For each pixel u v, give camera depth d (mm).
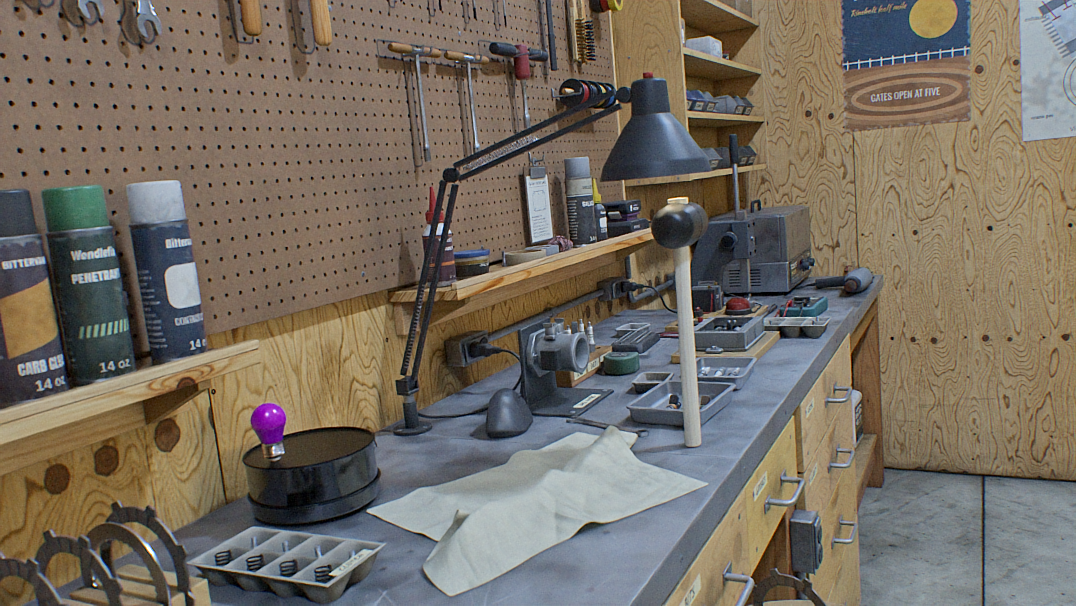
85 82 995
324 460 1087
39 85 946
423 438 1418
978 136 3094
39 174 945
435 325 1663
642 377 1622
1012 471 3236
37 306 847
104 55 1017
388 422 1528
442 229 1367
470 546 922
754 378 1593
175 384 949
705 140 3252
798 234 3110
